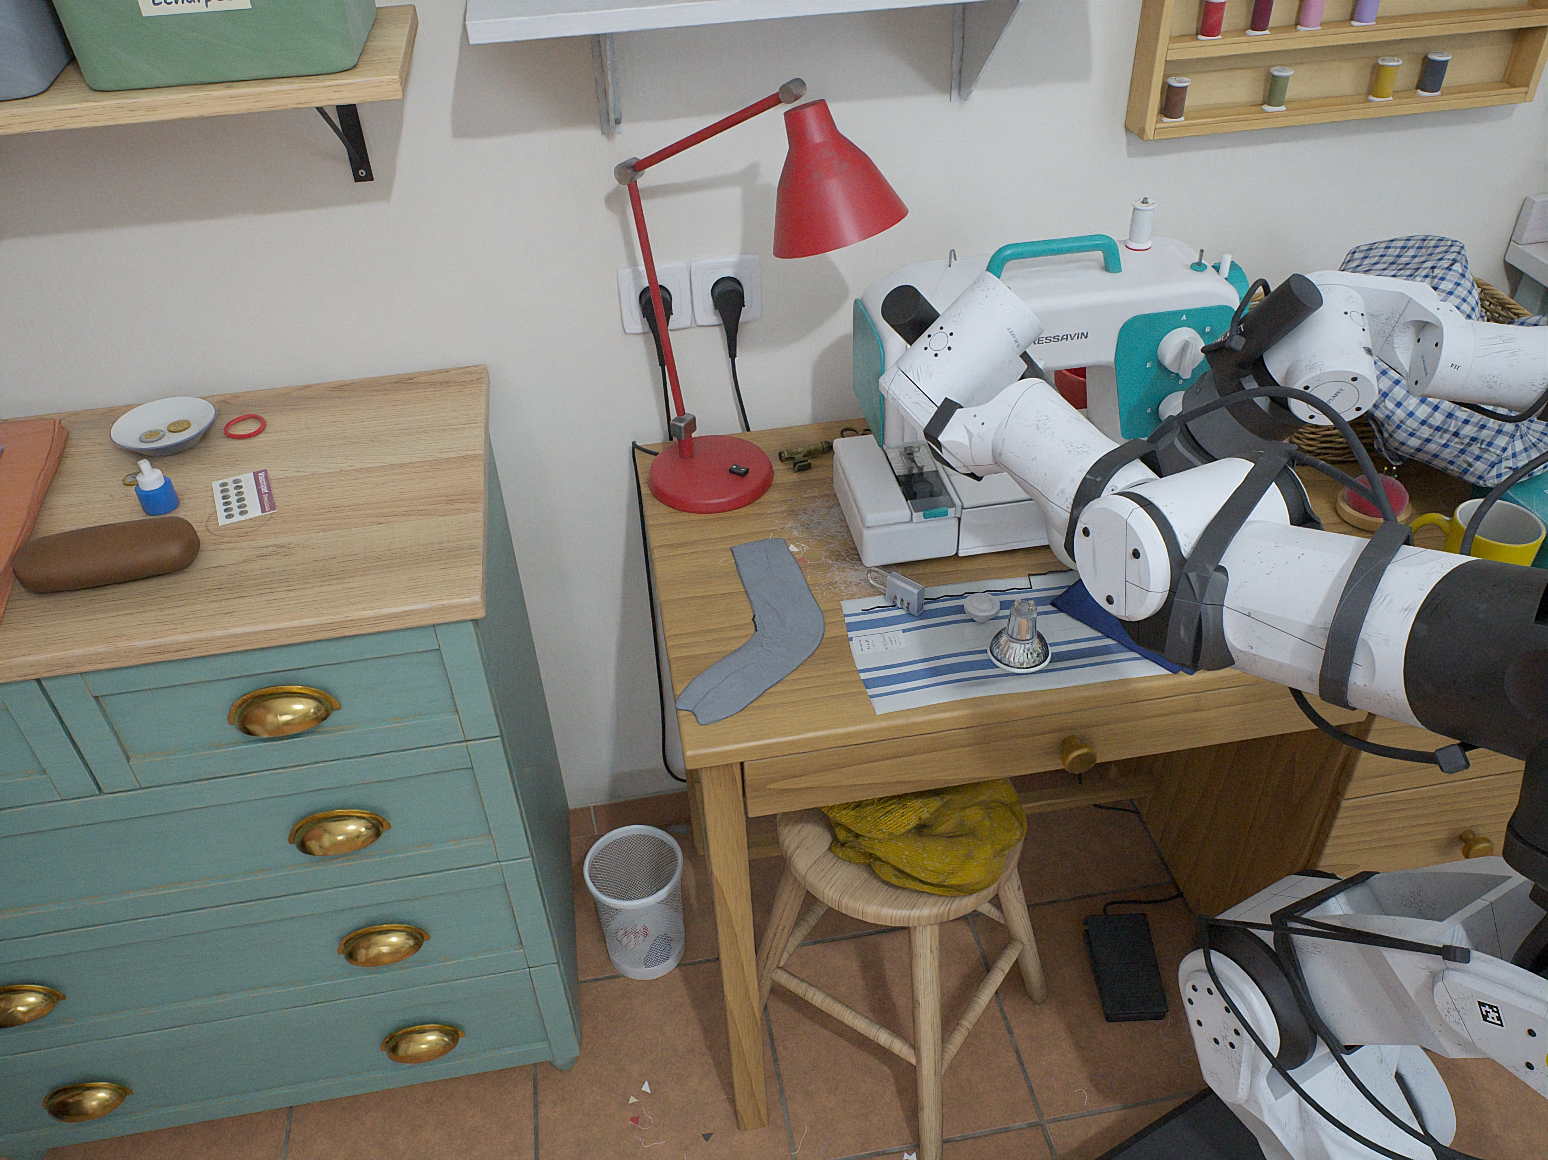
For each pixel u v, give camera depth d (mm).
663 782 1971
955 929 1842
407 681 1173
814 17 1289
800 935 1653
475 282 1404
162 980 1381
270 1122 1645
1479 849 1402
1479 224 1584
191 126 1251
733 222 1412
